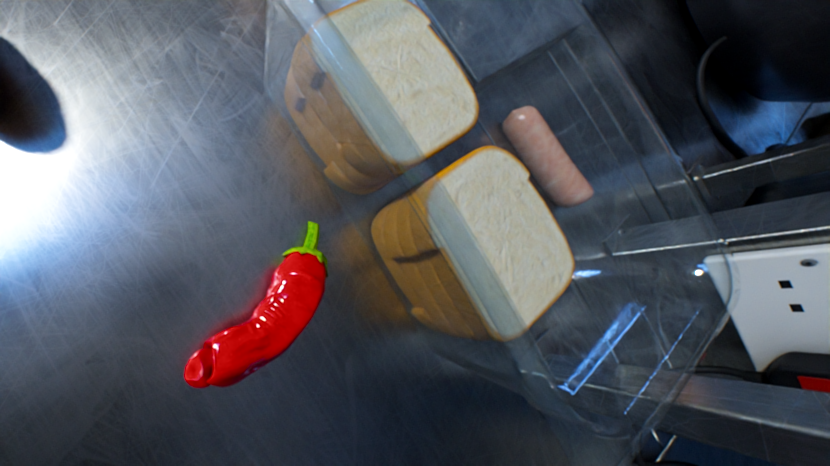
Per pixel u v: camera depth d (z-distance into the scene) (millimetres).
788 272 150
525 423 207
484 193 160
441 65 165
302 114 190
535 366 210
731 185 256
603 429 218
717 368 195
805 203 154
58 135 180
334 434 184
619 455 218
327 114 167
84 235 176
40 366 163
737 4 255
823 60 233
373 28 161
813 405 98
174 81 196
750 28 255
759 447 109
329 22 157
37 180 175
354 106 153
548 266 161
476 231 155
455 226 153
